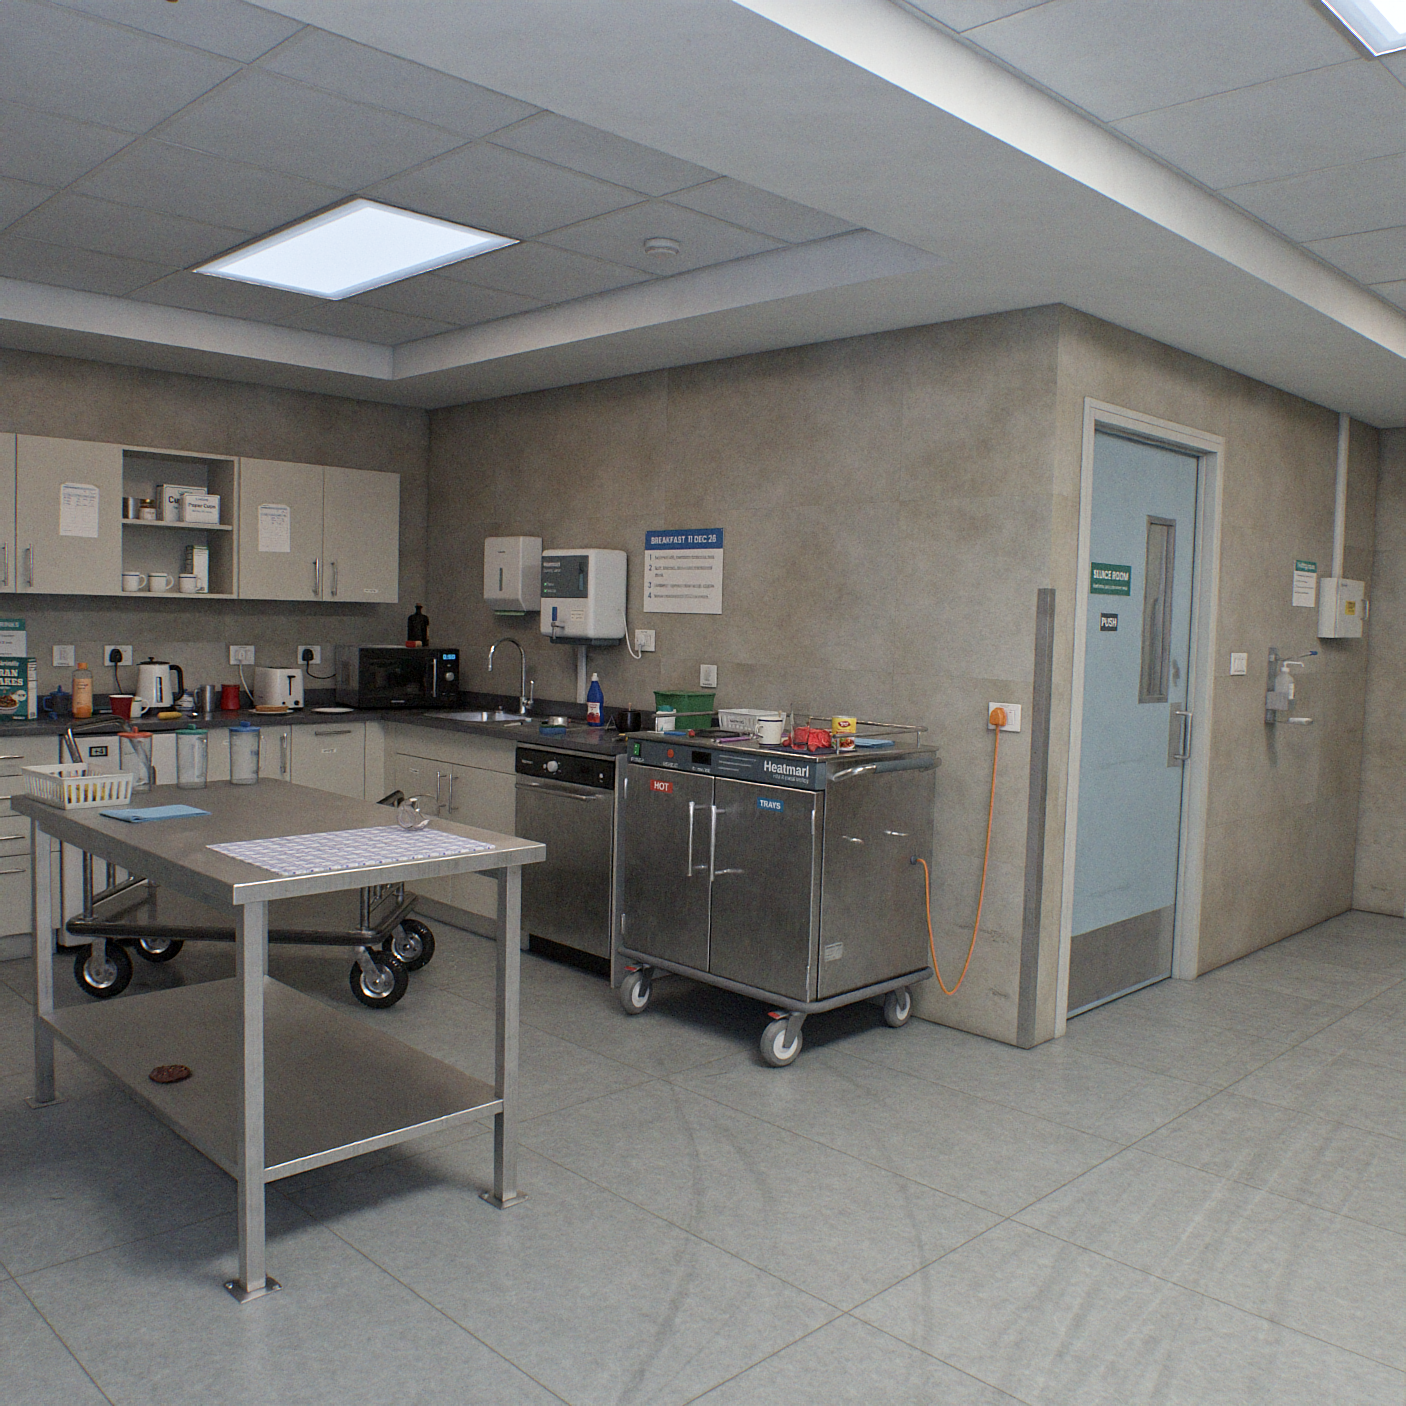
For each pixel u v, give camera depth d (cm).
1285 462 533.7
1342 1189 310.9
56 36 256.1
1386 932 583.2
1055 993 422.9
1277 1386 227.7
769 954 395.9
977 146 267.8
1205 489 487.2
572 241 399.1
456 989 461.3
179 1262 261.8
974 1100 367.1
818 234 384.7
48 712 528.8
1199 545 488.4
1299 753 565.8
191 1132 269.1
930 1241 281.9
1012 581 412.2
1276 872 555.6
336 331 539.0
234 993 366.5
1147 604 704.9
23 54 264.8
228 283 459.9
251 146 319.7
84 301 473.8
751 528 493.7
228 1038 328.3
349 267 434.4
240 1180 250.9
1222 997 475.0
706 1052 402.5
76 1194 290.0
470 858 277.6
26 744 471.6
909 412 439.3
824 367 465.7
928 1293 259.5
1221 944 518.0
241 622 588.6
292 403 599.1
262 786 369.7
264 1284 253.1
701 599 513.3
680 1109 355.1
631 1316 248.1
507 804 513.5
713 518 508.3
